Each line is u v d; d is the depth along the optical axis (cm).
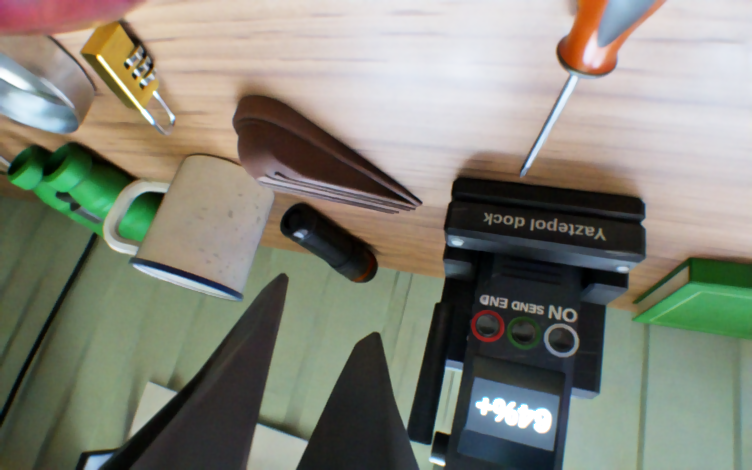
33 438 48.3
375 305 44.8
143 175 35.2
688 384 34.2
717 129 13.4
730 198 16.7
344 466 12.5
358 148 21.5
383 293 45.1
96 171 32.4
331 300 47.0
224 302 49.6
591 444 34.3
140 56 17.0
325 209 31.5
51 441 48.2
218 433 7.9
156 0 14.6
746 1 9.1
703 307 25.4
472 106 16.1
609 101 13.7
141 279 54.4
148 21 15.9
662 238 21.8
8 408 49.7
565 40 10.6
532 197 19.9
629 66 12.1
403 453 11.9
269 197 29.5
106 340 51.7
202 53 17.1
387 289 45.2
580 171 18.1
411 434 20.0
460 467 18.0
